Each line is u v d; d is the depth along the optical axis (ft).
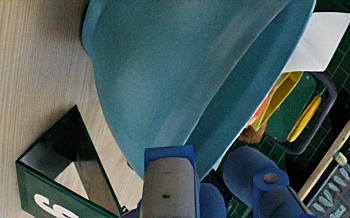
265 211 0.790
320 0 1.723
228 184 0.877
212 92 1.017
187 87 1.039
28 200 1.549
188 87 1.038
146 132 1.104
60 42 1.243
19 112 1.278
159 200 0.577
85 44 1.282
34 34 1.135
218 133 1.508
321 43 1.927
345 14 1.754
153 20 1.080
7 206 1.531
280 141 6.229
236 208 18.417
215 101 1.525
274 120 6.101
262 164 0.842
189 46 1.042
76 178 1.855
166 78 1.056
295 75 2.337
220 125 1.512
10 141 1.324
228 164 0.875
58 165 1.648
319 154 15.429
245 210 15.058
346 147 14.992
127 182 2.392
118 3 1.154
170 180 0.611
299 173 15.957
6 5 0.997
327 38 1.889
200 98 1.024
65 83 1.383
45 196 1.477
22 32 1.094
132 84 1.101
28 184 1.469
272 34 1.450
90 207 1.408
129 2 1.129
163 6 1.079
